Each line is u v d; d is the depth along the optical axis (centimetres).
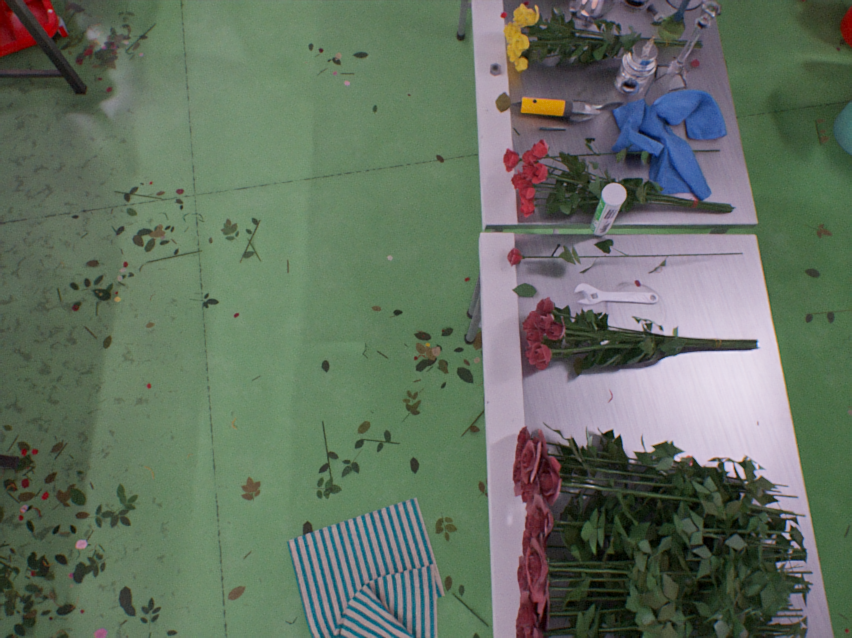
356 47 281.8
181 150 263.0
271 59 278.8
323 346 237.0
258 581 210.4
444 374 234.4
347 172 261.2
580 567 120.8
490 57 177.0
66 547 212.6
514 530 136.5
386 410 229.7
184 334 237.4
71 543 213.0
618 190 137.6
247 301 242.1
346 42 282.6
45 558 211.1
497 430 143.4
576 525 122.9
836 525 219.9
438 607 208.9
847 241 255.5
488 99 172.4
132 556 212.1
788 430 144.9
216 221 252.8
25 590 208.1
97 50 278.5
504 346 149.9
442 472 223.0
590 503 136.8
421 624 206.9
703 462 142.2
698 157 168.0
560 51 177.9
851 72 282.8
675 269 157.4
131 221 252.0
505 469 140.7
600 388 147.2
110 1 287.4
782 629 129.9
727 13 292.3
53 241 248.6
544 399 146.1
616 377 148.2
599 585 128.2
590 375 148.2
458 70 278.9
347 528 216.0
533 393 146.5
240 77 275.4
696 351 150.6
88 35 281.0
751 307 154.5
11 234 249.2
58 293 241.1
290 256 248.5
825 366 238.4
